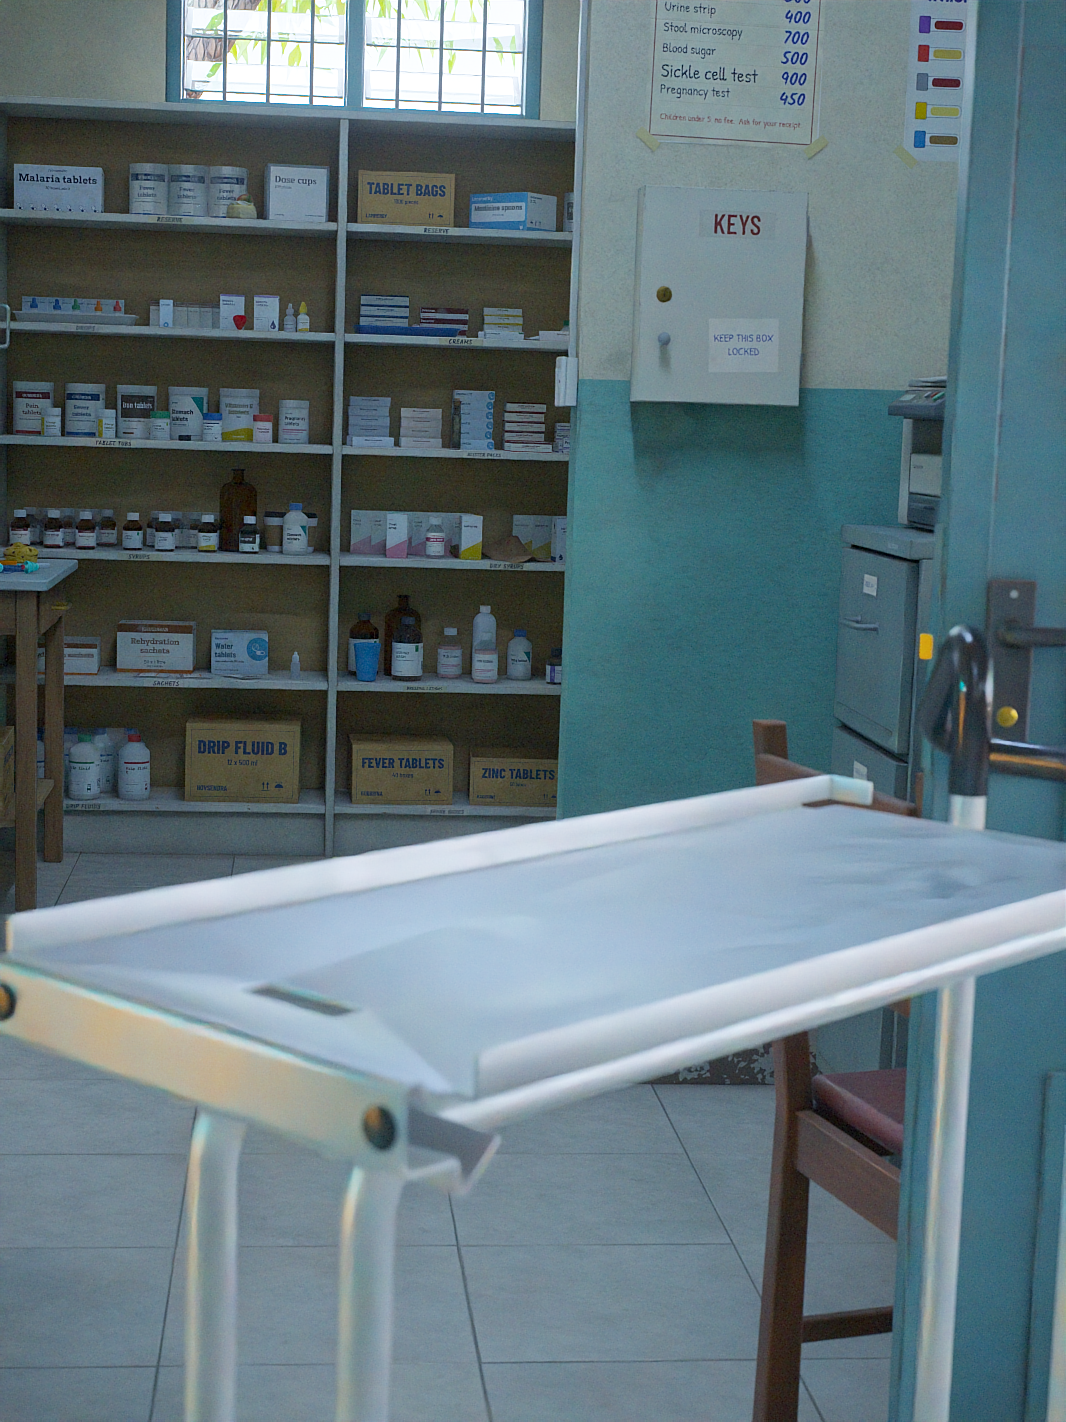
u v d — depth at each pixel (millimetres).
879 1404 2777
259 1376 2799
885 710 3612
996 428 1961
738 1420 2720
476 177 6070
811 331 3919
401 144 6038
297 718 6121
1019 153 1932
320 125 5905
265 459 6116
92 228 5987
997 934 1277
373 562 5915
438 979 1156
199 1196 1145
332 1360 2852
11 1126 3722
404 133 6017
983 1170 2055
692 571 3956
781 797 1687
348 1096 975
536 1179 3550
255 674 6076
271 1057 1007
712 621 3971
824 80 3862
